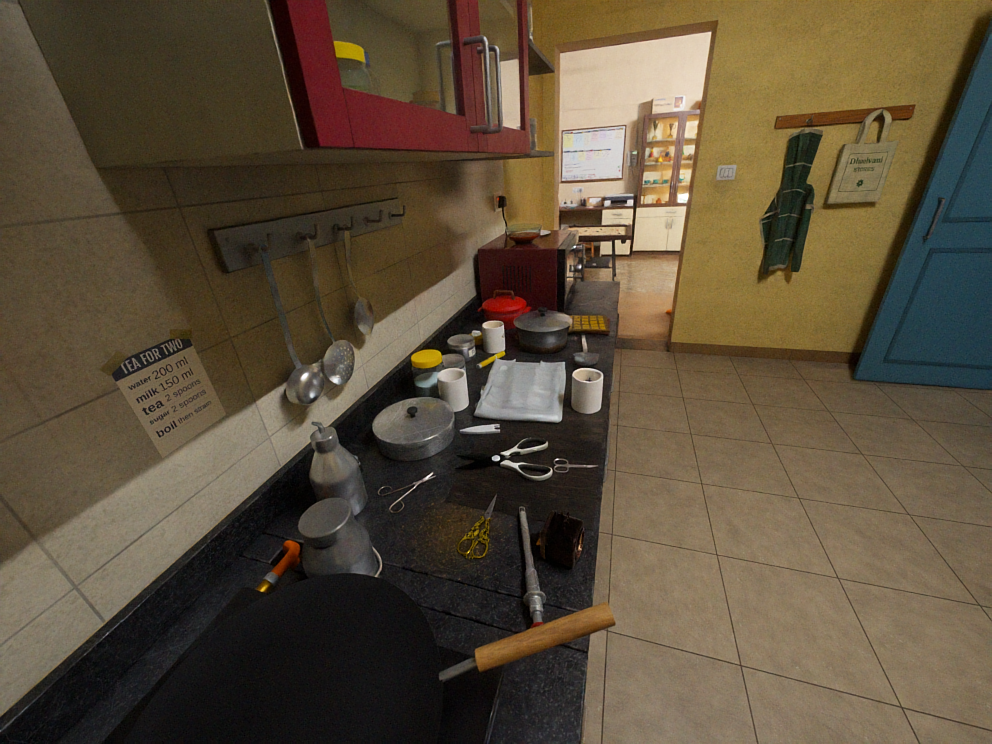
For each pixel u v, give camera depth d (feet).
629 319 12.741
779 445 6.936
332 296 2.835
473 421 3.228
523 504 2.406
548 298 5.272
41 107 1.372
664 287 15.599
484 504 2.424
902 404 7.800
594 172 20.886
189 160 1.389
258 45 1.144
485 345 4.381
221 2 1.121
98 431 1.596
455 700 1.329
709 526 5.520
